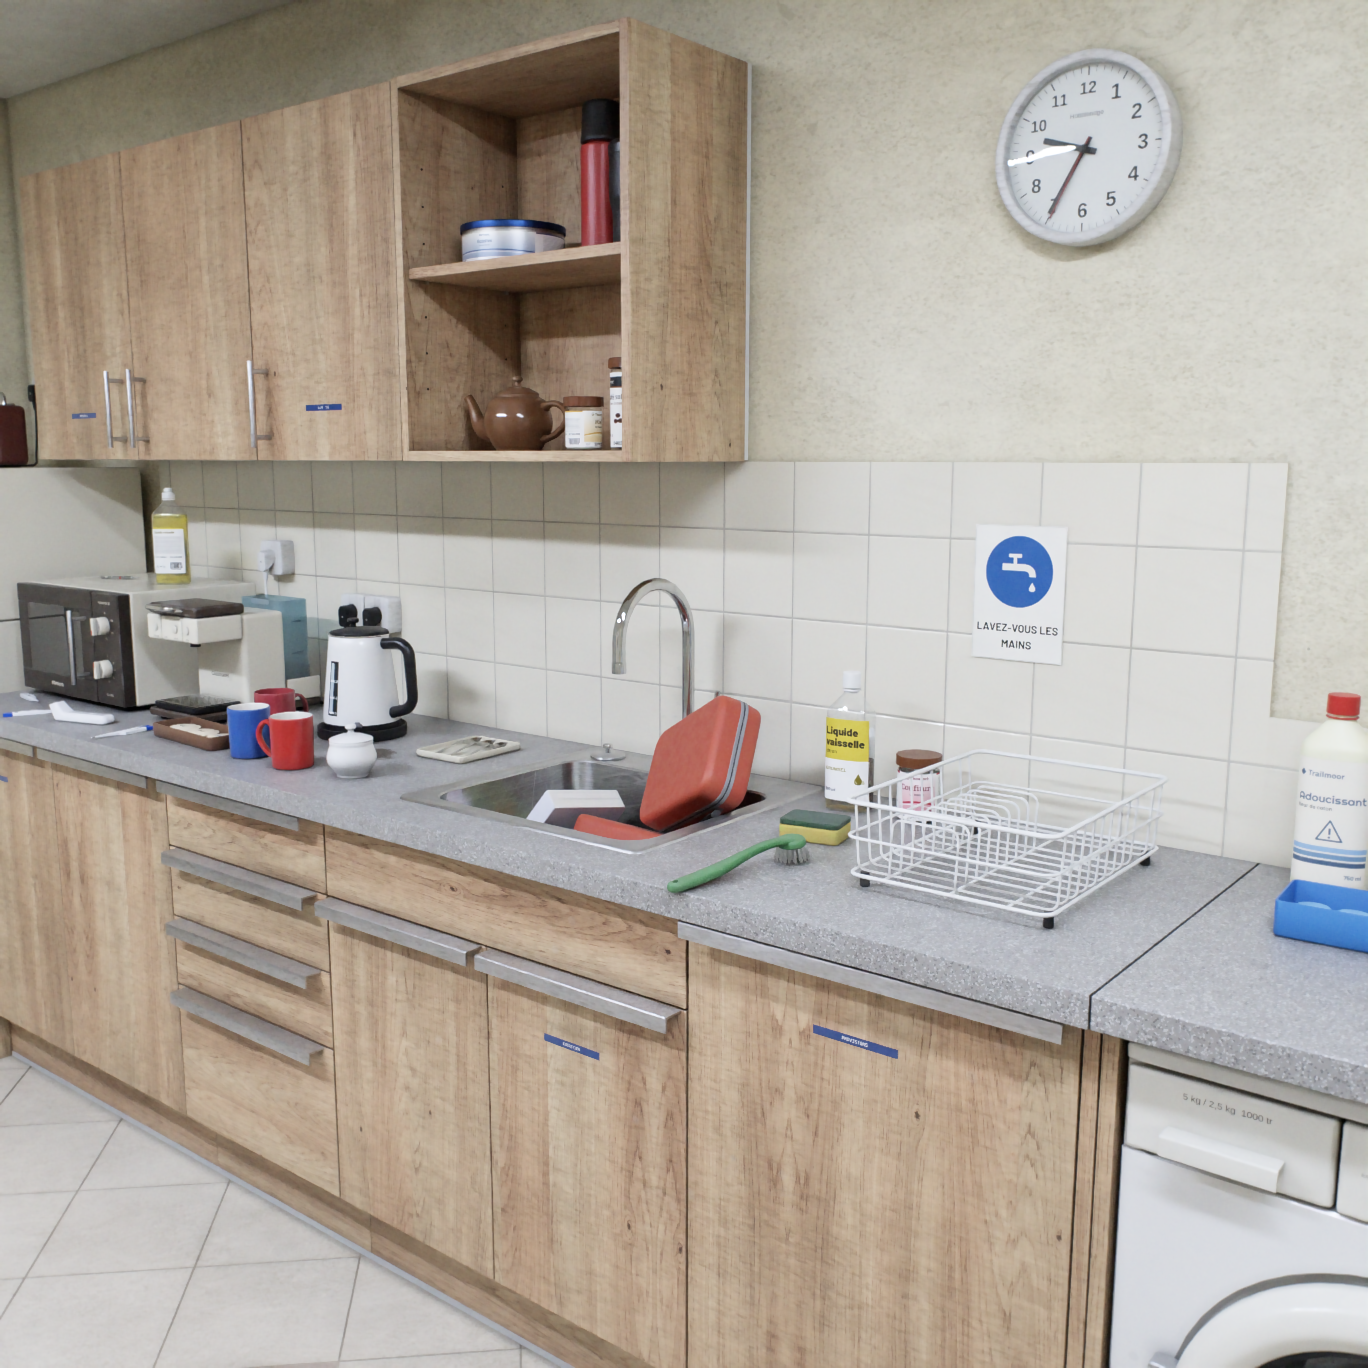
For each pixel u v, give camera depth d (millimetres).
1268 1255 1416
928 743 2233
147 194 2879
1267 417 1848
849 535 2276
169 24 3157
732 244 2290
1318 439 1812
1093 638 2035
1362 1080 1289
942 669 2200
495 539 2807
